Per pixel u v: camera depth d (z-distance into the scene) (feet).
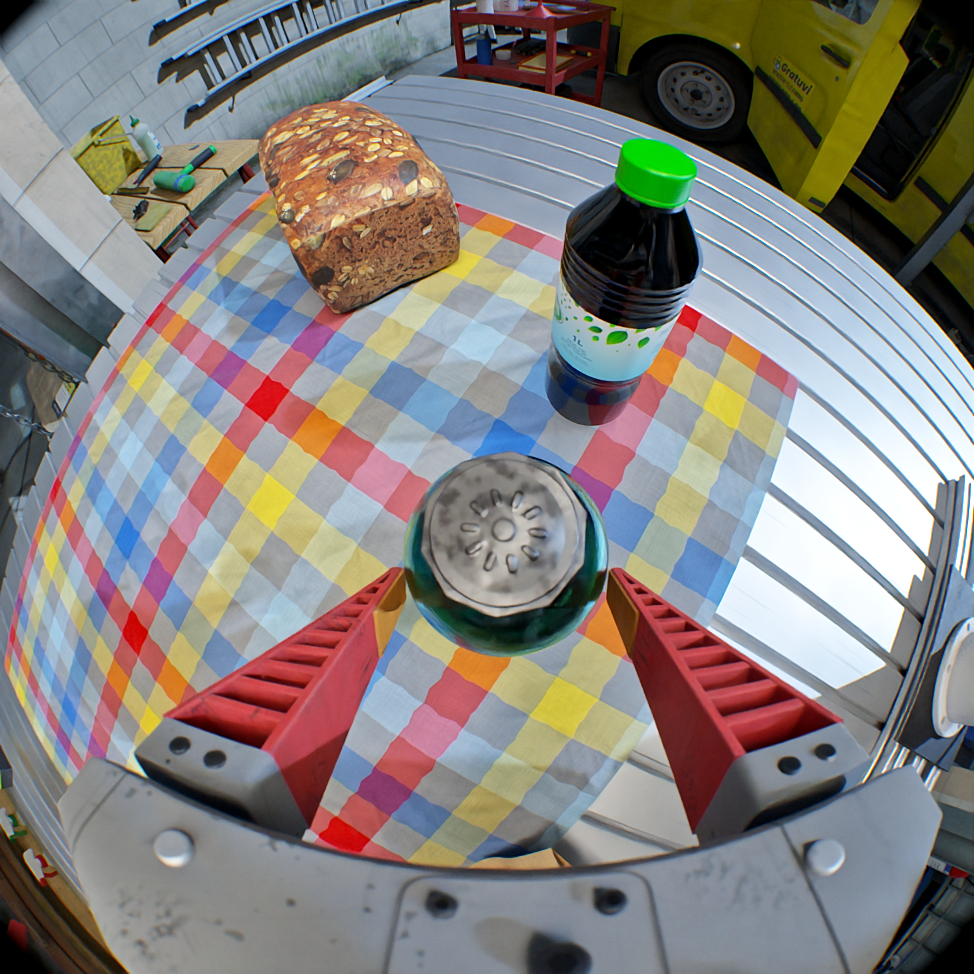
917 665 0.694
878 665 0.755
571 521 0.306
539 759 0.797
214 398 1.075
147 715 0.841
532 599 0.293
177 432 1.058
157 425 1.073
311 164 0.789
